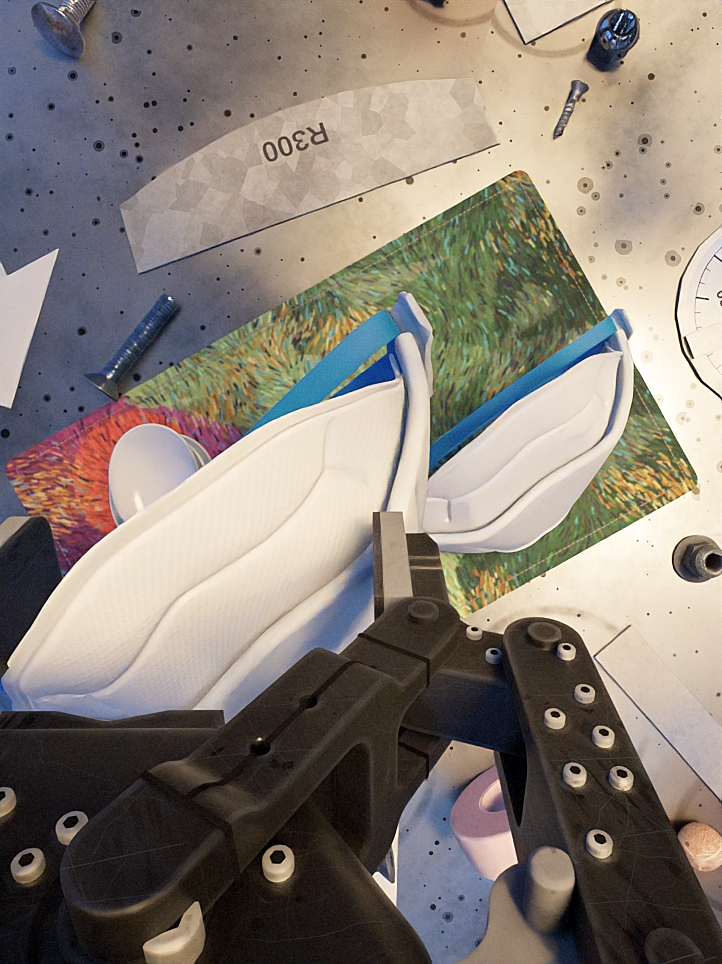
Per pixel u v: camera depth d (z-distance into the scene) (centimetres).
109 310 38.5
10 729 8.9
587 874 6.7
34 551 14.5
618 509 38.1
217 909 6.5
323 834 7.4
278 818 7.2
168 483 35.1
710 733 38.1
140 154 38.3
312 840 7.2
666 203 37.9
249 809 6.7
